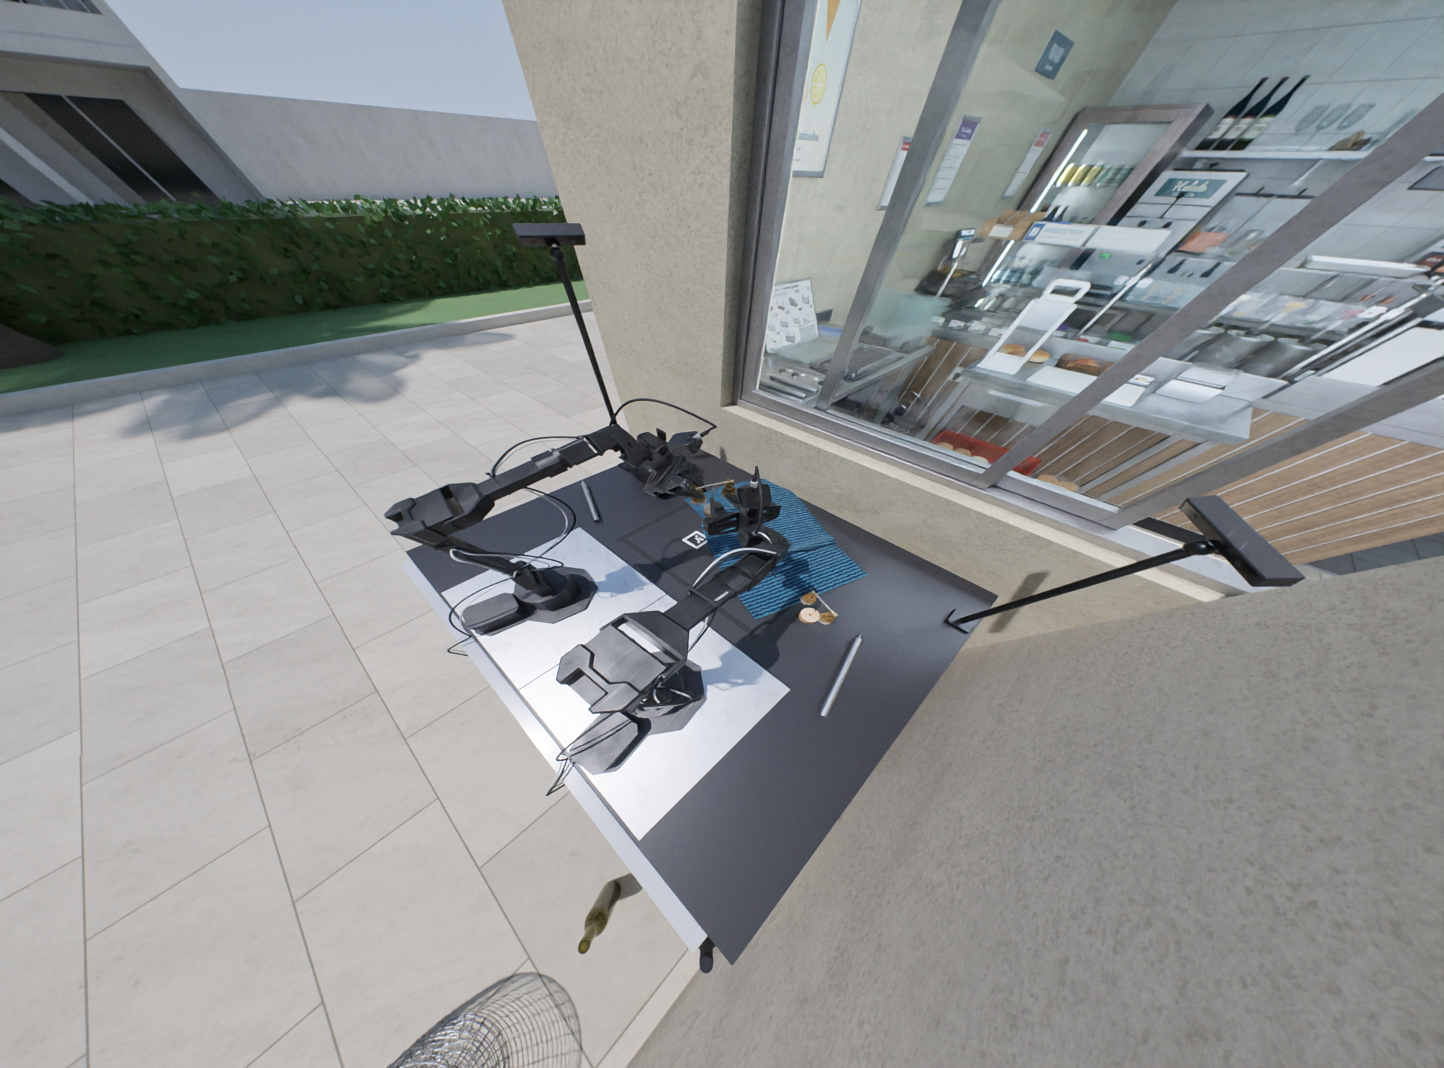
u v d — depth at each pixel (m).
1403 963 0.255
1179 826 0.411
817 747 0.645
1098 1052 0.321
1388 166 0.327
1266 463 0.533
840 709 0.692
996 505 0.819
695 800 0.586
